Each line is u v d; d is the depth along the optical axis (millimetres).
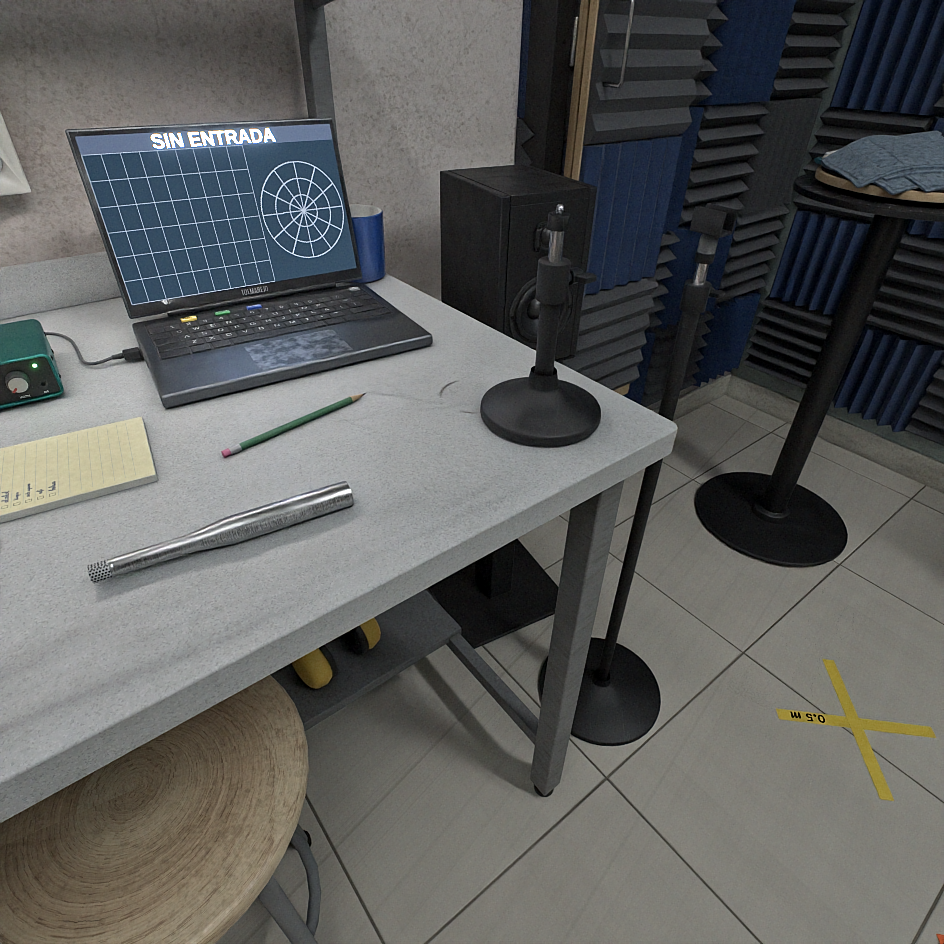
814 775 1108
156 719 344
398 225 1090
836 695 1245
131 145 672
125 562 404
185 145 698
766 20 1375
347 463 525
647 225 1297
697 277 727
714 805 1062
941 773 1116
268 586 408
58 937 474
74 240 801
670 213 1485
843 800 1073
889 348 1779
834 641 1356
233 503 478
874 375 1831
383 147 1004
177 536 446
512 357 703
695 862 988
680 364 791
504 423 557
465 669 1279
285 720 626
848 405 1928
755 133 1550
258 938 895
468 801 1060
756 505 1682
